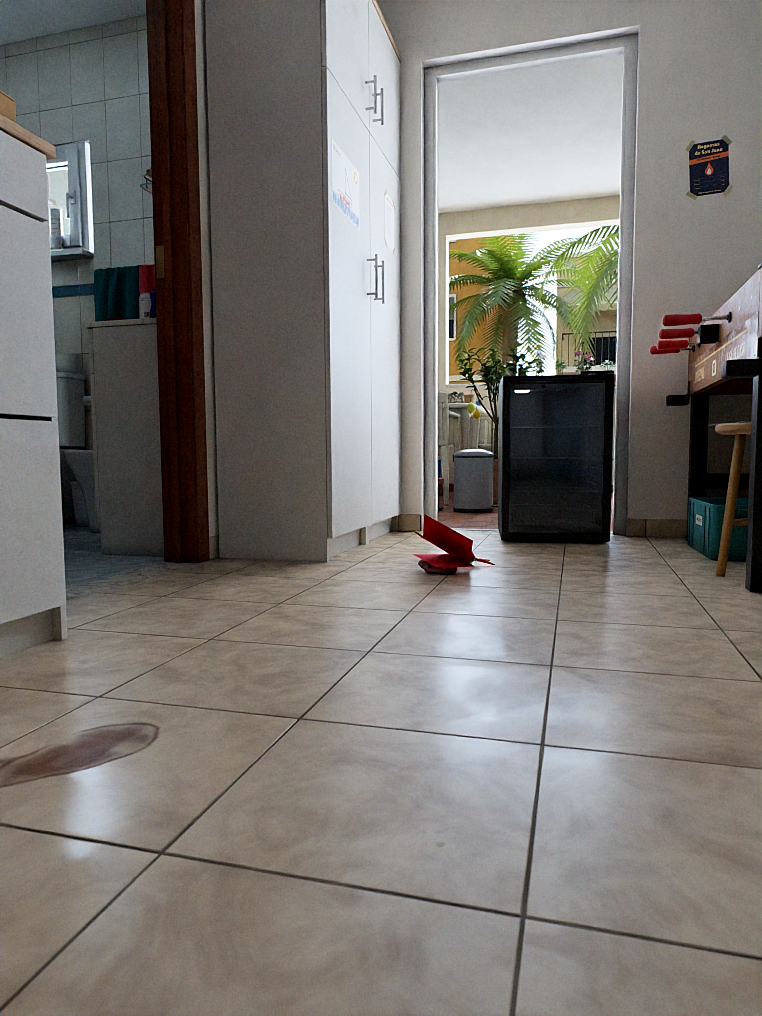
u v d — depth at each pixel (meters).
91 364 2.480
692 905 0.560
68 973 0.491
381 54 2.774
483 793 0.745
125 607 1.657
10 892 0.582
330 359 2.261
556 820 0.690
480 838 0.659
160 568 2.213
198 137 2.281
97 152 3.518
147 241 3.482
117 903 0.567
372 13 2.646
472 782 0.770
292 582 1.964
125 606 1.668
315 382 2.279
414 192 3.102
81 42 3.494
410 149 3.091
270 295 2.297
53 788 0.762
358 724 0.937
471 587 1.876
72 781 0.778
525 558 2.379
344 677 1.132
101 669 1.182
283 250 2.272
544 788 0.756
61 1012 0.456
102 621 1.520
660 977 0.484
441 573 2.084
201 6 2.285
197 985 0.479
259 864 0.619
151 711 0.988
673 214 2.820
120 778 0.785
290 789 0.757
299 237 2.253
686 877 0.597
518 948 0.514
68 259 3.598
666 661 1.208
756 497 1.768
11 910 0.559
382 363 2.865
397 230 3.064
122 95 3.453
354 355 2.503
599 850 0.638
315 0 2.174
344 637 1.377
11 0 3.270
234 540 2.409
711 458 2.857
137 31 3.401
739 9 2.697
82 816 0.703
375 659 1.230
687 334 2.317
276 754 0.845
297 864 0.619
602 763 0.815
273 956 0.506
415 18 3.038
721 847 0.642
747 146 2.728
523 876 0.600
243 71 2.259
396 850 0.640
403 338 3.170
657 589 1.835
